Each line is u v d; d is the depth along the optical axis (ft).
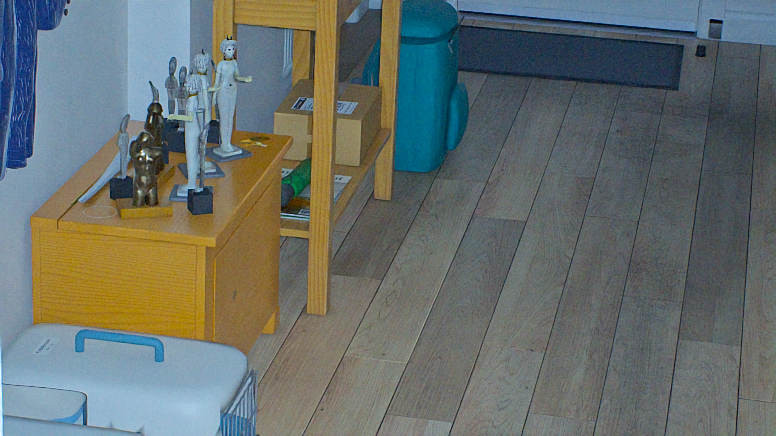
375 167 17.303
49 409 11.357
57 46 12.935
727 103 20.508
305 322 14.875
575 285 15.779
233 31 14.385
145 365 11.840
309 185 15.655
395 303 15.283
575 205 17.484
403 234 16.649
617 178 18.195
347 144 16.147
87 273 12.651
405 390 13.865
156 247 12.497
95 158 13.639
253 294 13.828
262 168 13.598
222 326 13.038
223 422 11.592
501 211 17.261
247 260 13.538
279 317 14.755
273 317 14.589
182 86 13.716
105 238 12.542
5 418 10.242
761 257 16.517
